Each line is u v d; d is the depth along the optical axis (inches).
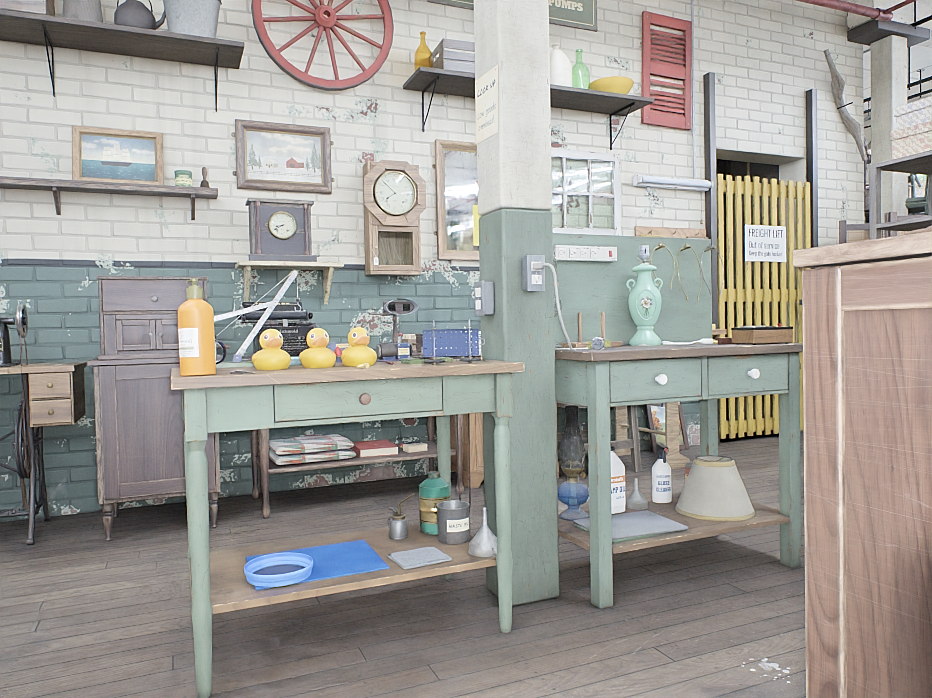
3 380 125.47
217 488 118.23
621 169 177.92
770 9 197.18
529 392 82.35
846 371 29.82
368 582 70.64
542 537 83.36
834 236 208.54
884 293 27.83
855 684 29.88
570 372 85.50
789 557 93.17
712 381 87.20
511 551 81.77
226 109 139.90
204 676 62.93
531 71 81.77
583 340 100.02
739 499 92.73
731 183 189.95
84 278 130.37
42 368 110.83
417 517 122.39
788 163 209.22
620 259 102.33
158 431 113.97
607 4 175.39
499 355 82.31
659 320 105.33
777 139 198.89
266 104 142.88
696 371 86.16
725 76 190.98
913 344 27.08
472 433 143.60
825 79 206.22
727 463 93.99
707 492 93.26
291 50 144.67
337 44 148.44
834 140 208.09
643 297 98.09
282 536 112.79
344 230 149.80
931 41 218.93
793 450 92.75
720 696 61.46
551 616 79.26
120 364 111.21
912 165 122.87
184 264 137.21
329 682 65.46
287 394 65.78
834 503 30.25
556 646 71.79
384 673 66.94
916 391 27.03
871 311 28.66
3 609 84.93
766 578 89.51
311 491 144.23
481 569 95.24
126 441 112.12
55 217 128.32
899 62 206.51
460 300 160.67
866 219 228.01
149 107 134.26
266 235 136.18
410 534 86.07
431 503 85.83
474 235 87.29
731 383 88.44
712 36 188.89
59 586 92.36
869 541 29.07
